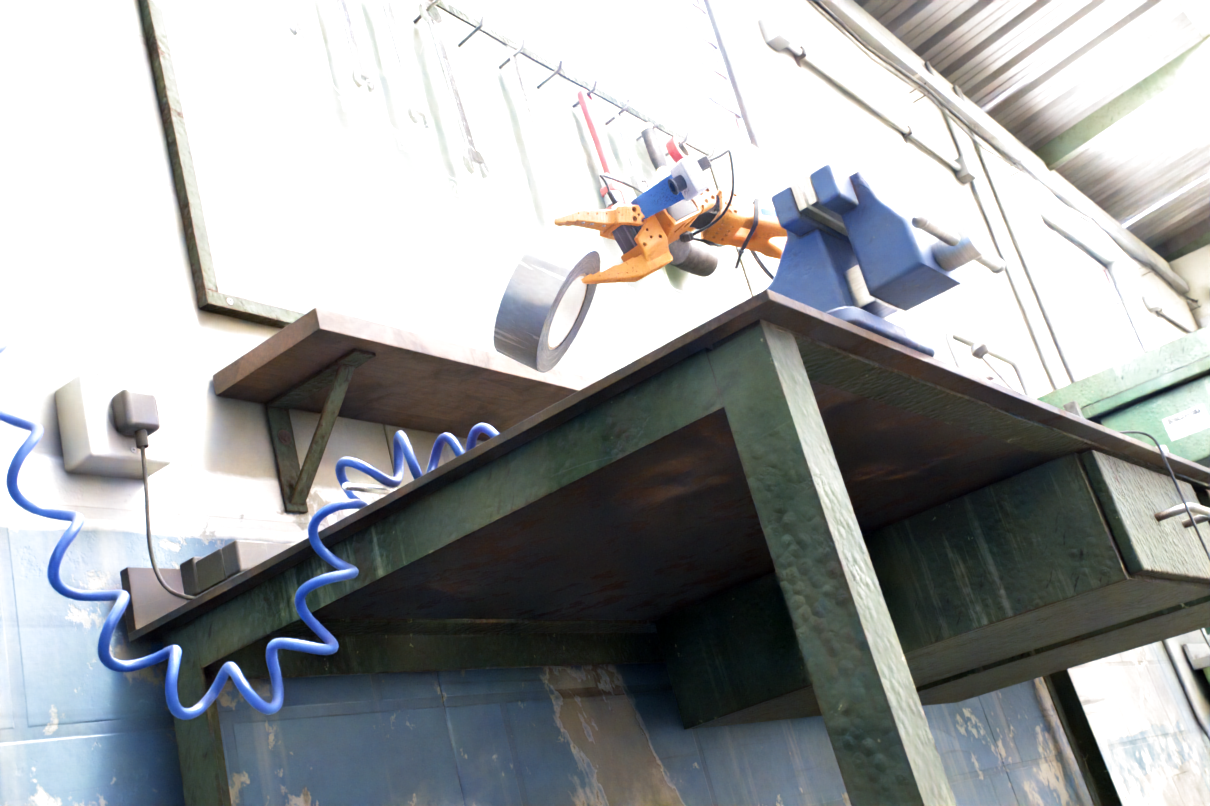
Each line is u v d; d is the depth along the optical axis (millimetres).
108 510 1264
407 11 2045
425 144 1932
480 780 1508
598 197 2304
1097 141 6160
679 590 1644
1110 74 5656
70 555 1213
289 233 1610
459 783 1481
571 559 1358
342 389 1433
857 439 1219
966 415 1223
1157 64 5754
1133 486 1534
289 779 1302
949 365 1105
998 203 4791
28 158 1365
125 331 1368
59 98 1432
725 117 3324
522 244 2035
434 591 1333
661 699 1858
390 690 1454
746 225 1373
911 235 984
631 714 1788
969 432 1298
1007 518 1502
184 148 1524
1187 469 1742
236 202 1559
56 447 1248
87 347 1323
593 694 1739
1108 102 5688
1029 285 4670
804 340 934
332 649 1002
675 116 2765
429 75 2020
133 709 1200
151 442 1277
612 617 1692
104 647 976
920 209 3969
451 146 1987
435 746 1474
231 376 1413
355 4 1937
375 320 1672
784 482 858
